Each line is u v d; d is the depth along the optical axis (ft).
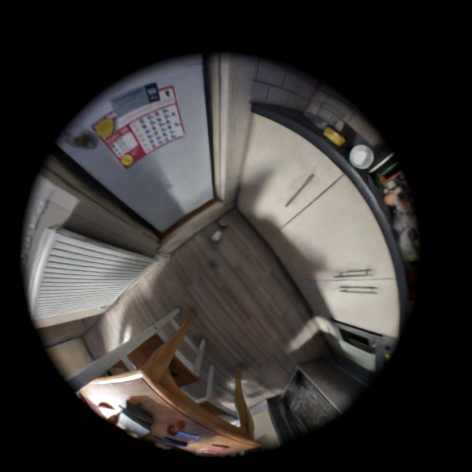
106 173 0.721
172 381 0.797
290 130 0.735
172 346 1.300
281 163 1.239
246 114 0.838
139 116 0.457
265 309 2.972
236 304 3.013
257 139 1.199
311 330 2.745
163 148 0.989
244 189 2.518
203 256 3.285
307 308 2.931
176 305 2.988
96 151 0.443
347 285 1.230
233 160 1.664
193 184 1.981
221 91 0.496
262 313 2.948
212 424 0.421
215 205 2.889
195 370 1.475
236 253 3.307
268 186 1.821
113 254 1.243
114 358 0.591
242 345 2.737
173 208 2.212
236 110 0.746
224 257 3.282
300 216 1.621
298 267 2.504
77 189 0.501
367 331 0.813
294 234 2.028
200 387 2.317
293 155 0.988
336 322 1.722
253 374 2.460
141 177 1.145
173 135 0.896
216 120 0.922
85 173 0.656
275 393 2.147
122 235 1.450
